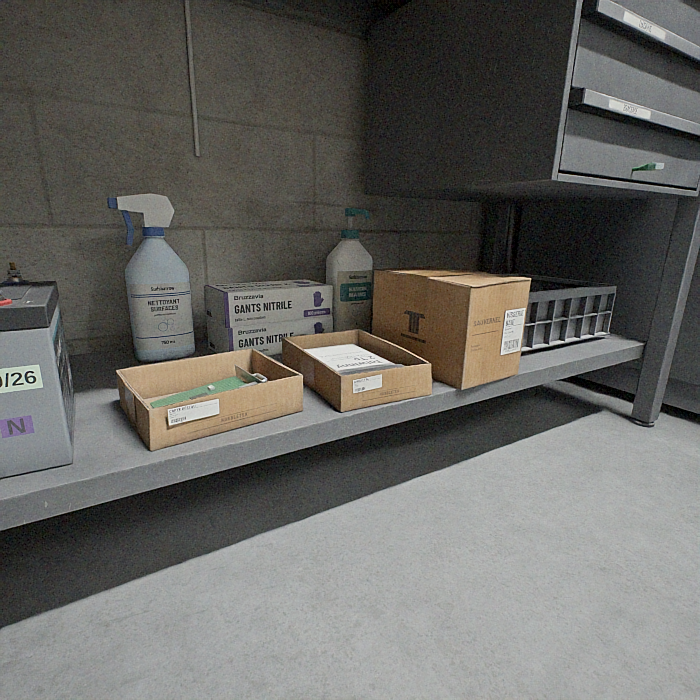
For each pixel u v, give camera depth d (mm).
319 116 936
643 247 1016
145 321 732
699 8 673
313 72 906
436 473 766
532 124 605
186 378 613
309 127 931
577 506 683
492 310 647
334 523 632
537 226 1235
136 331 736
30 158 703
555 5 557
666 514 668
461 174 723
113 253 798
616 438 909
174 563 552
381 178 901
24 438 407
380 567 553
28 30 665
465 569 552
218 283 912
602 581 538
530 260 1268
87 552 568
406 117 815
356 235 879
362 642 453
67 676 413
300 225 975
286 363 730
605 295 951
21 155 697
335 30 908
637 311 1045
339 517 646
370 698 400
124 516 638
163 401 569
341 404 563
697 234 849
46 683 407
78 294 785
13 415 398
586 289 881
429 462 801
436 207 1166
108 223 782
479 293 625
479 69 666
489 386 697
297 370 690
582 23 549
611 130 634
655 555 583
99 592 507
